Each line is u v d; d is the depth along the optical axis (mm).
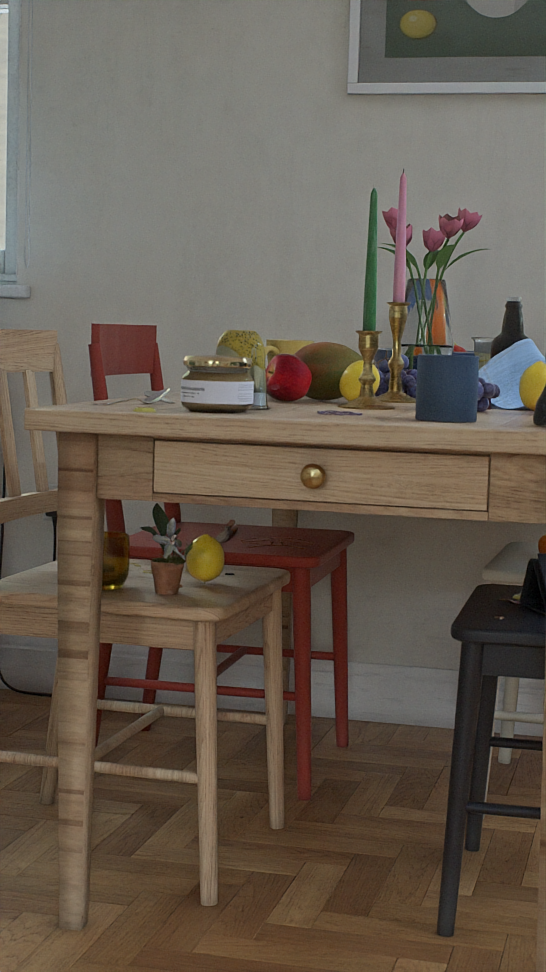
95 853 2611
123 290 3613
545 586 2360
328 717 3575
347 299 3493
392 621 3534
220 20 3504
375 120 3443
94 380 2970
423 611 3515
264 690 2952
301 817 2837
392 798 2971
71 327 3651
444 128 3410
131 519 3658
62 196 3627
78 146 3608
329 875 2540
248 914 2360
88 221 3618
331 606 3564
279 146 3498
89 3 3572
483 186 3401
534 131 3366
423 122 3419
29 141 3634
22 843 2649
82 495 2205
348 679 3556
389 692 3537
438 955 2227
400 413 2340
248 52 3496
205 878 2385
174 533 2465
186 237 3567
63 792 2259
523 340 2605
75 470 2204
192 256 3568
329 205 3484
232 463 2164
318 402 2617
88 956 2186
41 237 3648
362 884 2503
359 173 3462
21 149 3641
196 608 2347
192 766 3145
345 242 3483
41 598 2418
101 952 2201
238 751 3266
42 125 3624
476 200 3408
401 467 2109
